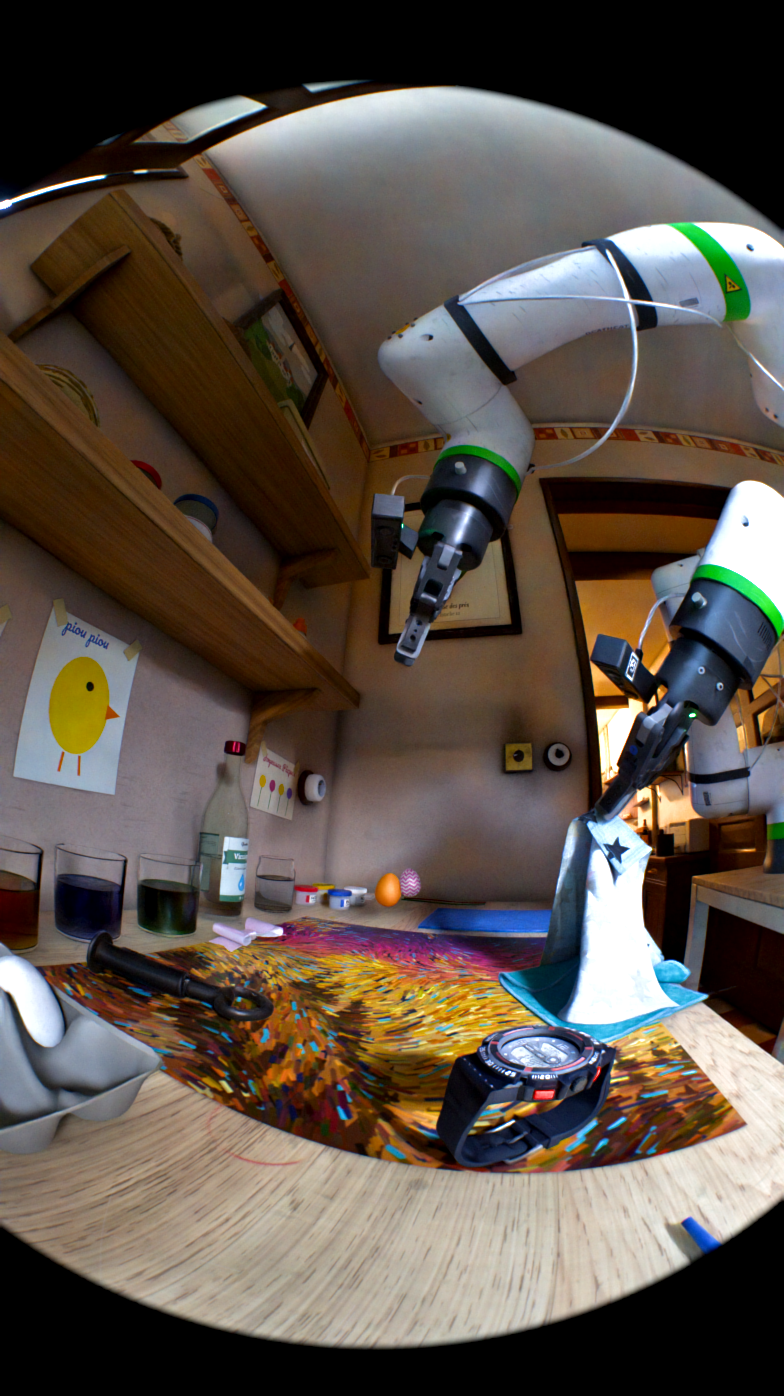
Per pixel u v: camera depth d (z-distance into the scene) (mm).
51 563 336
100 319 252
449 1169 77
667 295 124
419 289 786
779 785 445
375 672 1154
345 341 1021
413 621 356
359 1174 76
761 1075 61
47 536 301
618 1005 195
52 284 149
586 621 2744
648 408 1038
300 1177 71
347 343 1030
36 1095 55
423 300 830
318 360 955
